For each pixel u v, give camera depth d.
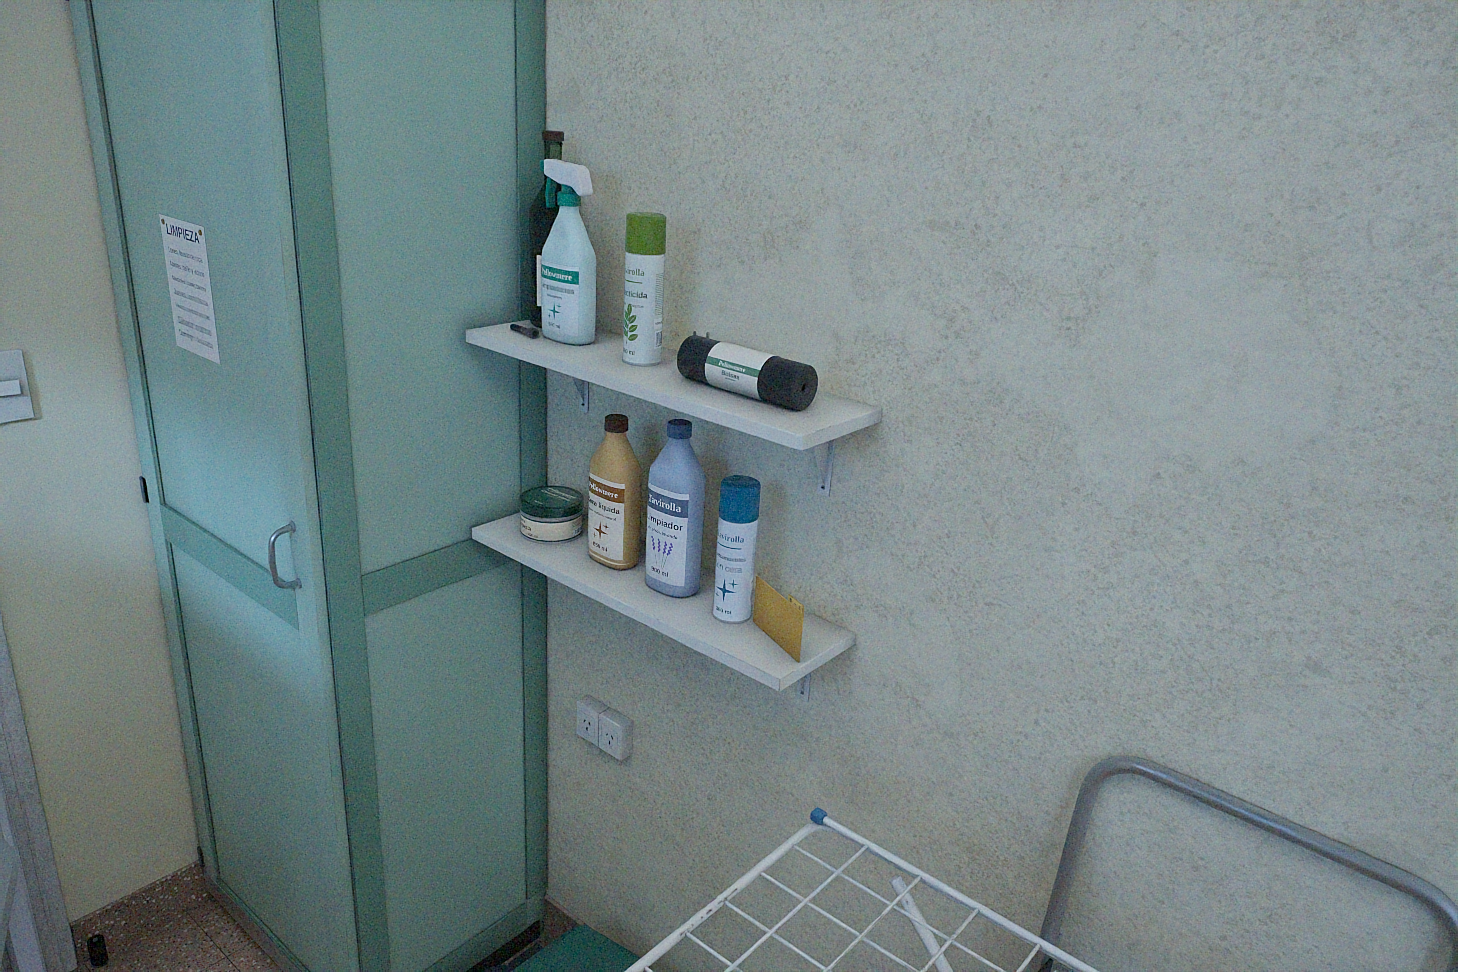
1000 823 1.430
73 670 1.954
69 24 1.666
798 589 1.564
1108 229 1.143
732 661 1.431
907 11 1.231
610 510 1.614
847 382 1.415
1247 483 1.114
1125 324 1.156
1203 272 1.091
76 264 1.769
